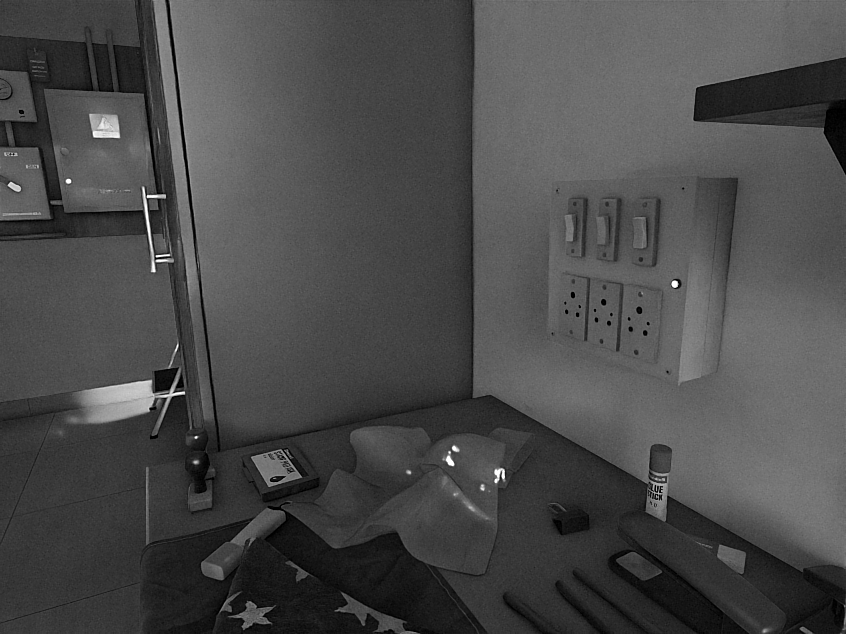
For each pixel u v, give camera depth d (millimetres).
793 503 510
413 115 864
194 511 620
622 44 623
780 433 513
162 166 1053
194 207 750
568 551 542
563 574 510
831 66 267
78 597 1563
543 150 766
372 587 497
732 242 533
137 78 2790
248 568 479
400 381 948
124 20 2735
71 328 2894
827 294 463
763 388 523
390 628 443
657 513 582
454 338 981
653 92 593
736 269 533
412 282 921
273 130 776
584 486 659
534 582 500
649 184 538
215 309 789
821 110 299
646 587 480
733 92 312
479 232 940
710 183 504
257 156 774
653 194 535
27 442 2573
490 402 927
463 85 892
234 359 815
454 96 889
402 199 884
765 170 497
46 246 2775
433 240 923
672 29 564
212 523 602
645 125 608
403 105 854
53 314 2846
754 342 525
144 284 3007
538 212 792
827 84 269
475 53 887
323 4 773
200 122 733
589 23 663
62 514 1978
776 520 527
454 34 868
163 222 1515
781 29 470
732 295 540
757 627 394
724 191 514
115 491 2125
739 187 520
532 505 622
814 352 478
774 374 512
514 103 812
